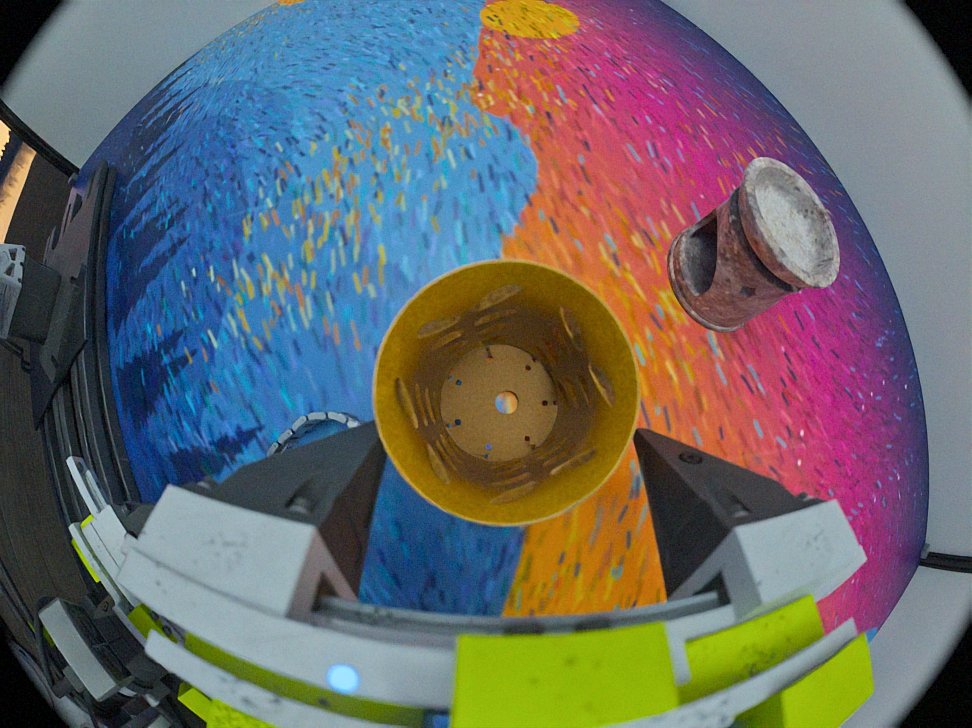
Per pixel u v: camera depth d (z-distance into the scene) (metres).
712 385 0.221
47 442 0.178
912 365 0.216
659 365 0.224
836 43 0.117
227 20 0.298
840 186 0.251
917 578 0.145
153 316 0.236
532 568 0.206
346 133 0.256
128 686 0.053
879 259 0.237
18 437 0.435
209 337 0.232
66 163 0.244
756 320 0.227
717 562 0.064
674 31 0.286
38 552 0.325
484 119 0.255
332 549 0.069
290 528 0.060
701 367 0.223
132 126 0.293
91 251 0.223
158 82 0.308
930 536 0.158
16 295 0.116
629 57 0.271
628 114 0.256
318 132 0.258
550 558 0.207
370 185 0.247
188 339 0.232
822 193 0.248
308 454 0.093
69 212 0.226
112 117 0.280
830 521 0.056
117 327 0.237
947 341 0.147
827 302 0.229
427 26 0.282
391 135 0.254
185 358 0.230
